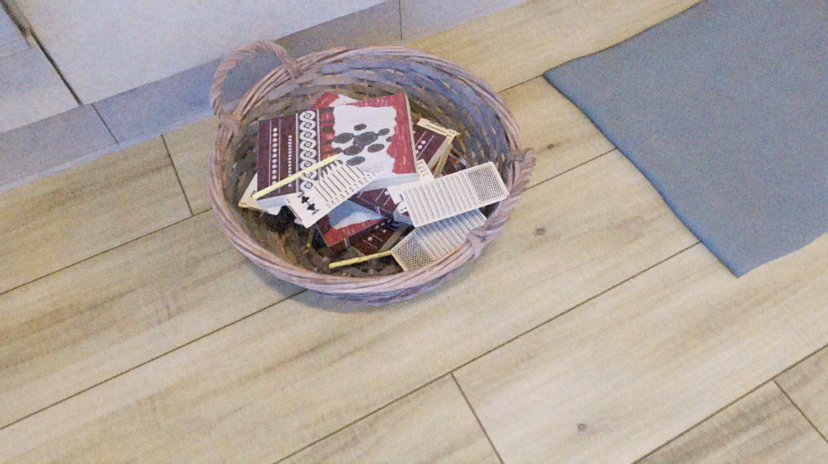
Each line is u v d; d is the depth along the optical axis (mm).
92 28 737
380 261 823
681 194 881
